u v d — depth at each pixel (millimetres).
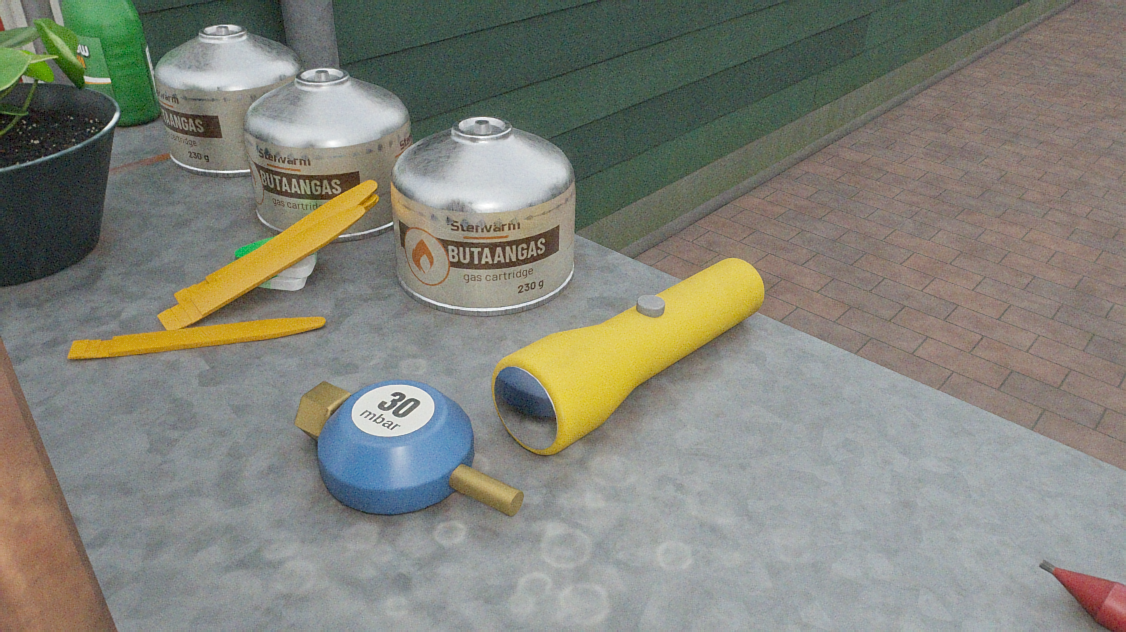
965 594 332
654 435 405
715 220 2740
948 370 2093
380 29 1544
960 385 2044
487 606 321
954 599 330
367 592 325
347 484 345
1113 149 3350
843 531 357
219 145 619
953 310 2325
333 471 349
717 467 388
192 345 452
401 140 553
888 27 3298
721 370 449
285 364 443
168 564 334
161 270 519
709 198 2728
